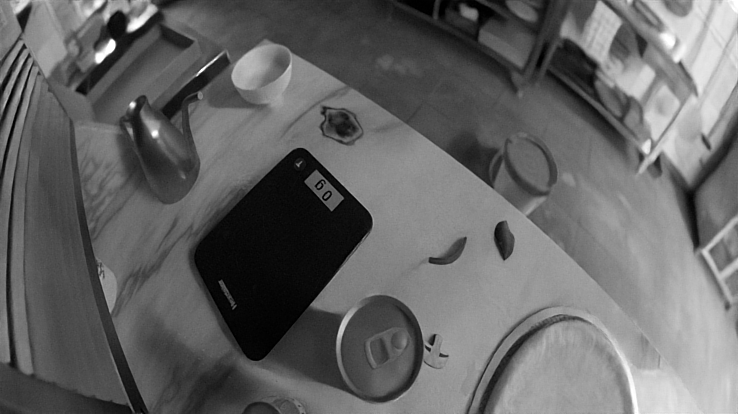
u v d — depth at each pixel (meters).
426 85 1.855
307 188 0.387
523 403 0.267
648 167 1.548
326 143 0.446
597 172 1.547
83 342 0.119
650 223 1.357
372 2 2.440
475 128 1.679
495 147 1.612
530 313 0.321
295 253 0.345
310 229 0.359
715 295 1.006
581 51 1.826
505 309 0.326
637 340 0.283
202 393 0.283
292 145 0.444
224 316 0.309
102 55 0.721
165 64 0.593
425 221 0.383
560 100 1.863
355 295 0.340
